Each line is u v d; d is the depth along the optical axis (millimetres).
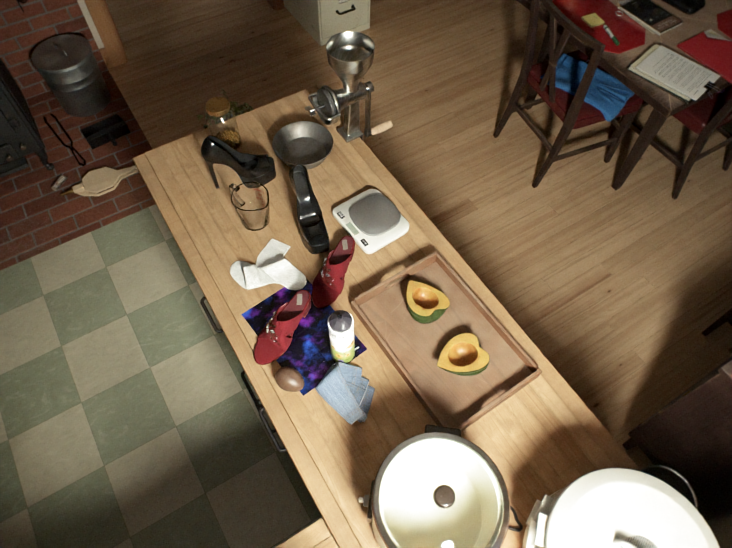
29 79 3203
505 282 2639
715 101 2655
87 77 3034
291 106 1951
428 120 3216
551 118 3236
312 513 2090
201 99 3291
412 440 1135
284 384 1359
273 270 1569
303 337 1479
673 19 2491
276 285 1563
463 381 1411
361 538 1222
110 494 2117
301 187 1587
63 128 3138
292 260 1608
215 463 2183
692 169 3037
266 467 2177
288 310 1486
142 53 3514
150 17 3716
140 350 2434
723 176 3013
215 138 1613
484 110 3265
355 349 1462
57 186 2923
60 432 2240
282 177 1776
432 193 2925
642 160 3068
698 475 1879
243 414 2289
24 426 2251
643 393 2354
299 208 1599
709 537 1031
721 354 2452
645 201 2913
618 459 1318
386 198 1696
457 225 2815
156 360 2410
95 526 2056
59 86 3005
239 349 1459
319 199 1730
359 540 1220
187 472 2164
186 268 2662
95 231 2772
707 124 2568
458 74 3435
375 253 1624
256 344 1458
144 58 3489
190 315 2529
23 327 2487
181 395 2328
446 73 3438
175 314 2530
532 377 1374
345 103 1717
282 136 1832
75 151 3041
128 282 2617
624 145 3128
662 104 2218
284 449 1441
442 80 3403
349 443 1332
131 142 3100
